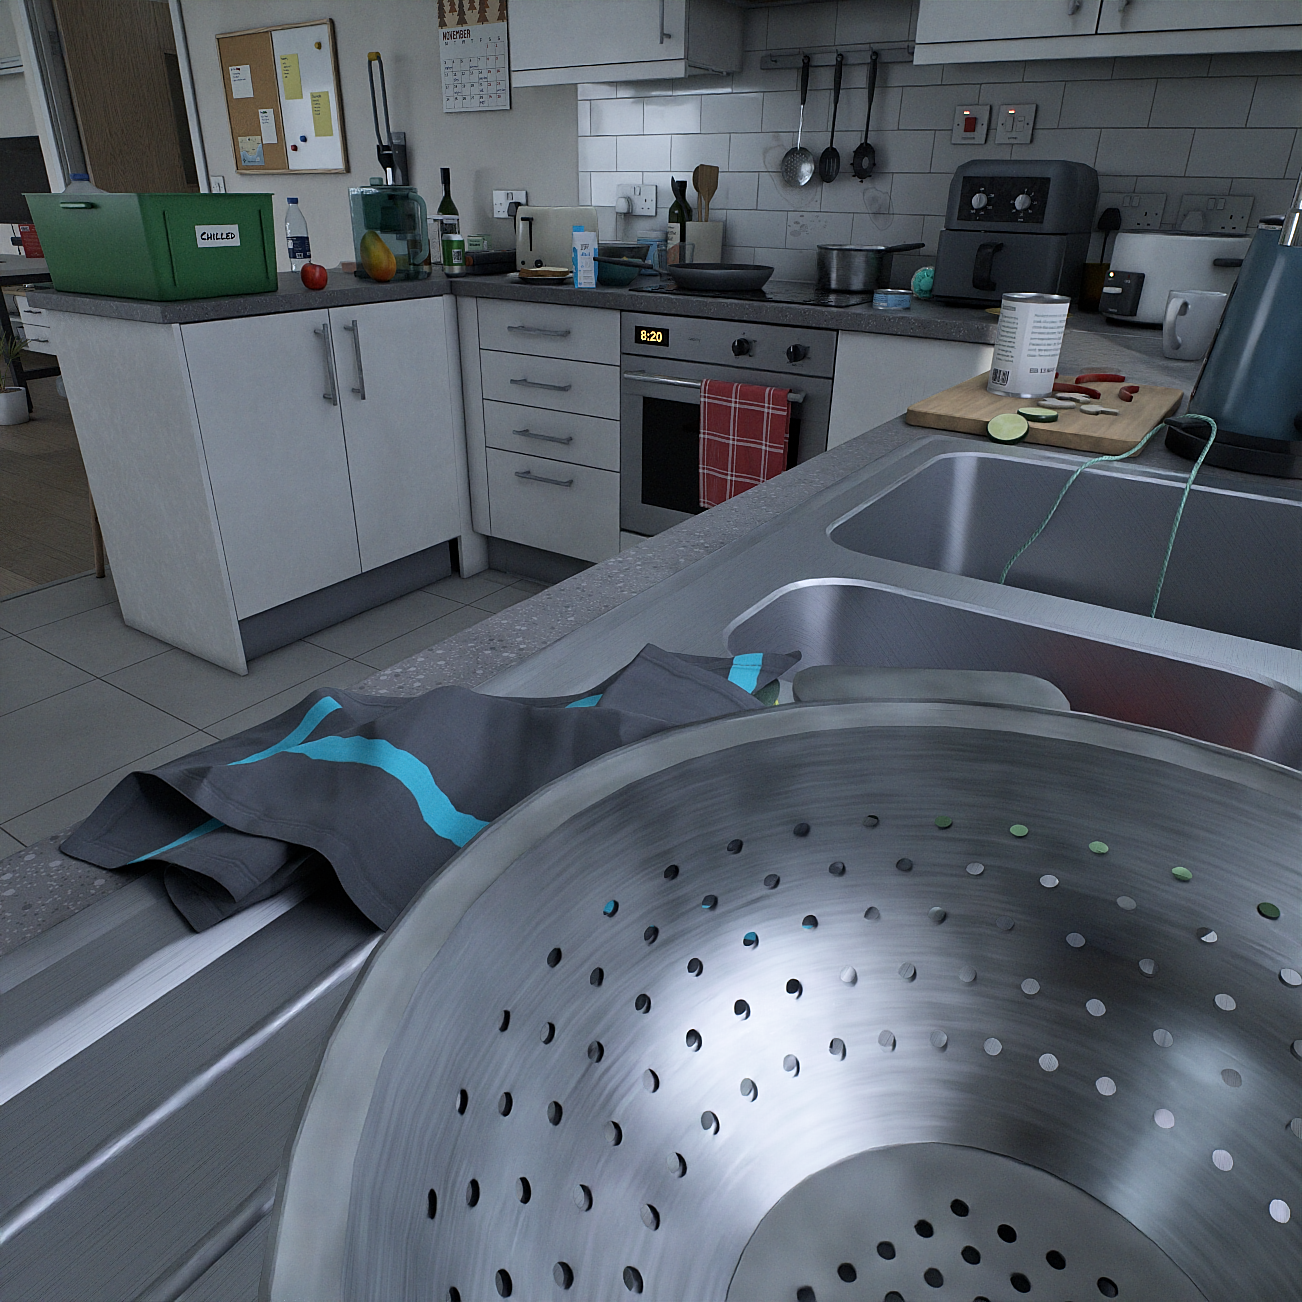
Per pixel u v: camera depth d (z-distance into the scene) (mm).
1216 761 224
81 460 4264
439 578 2994
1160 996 228
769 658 397
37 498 3735
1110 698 530
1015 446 917
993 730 239
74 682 2346
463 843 336
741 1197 211
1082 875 239
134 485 2337
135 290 2064
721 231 2687
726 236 2753
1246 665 492
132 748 2074
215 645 2407
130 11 4514
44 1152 239
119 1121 248
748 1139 219
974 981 244
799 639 601
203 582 2322
